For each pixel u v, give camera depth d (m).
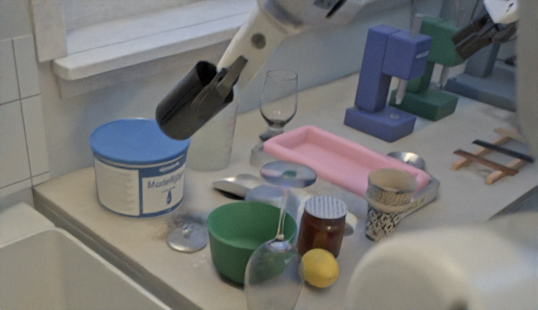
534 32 0.302
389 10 1.722
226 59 0.833
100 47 1.160
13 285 1.130
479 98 1.590
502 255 0.273
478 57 1.625
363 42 1.711
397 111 1.430
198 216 1.133
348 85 1.662
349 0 0.781
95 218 1.120
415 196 1.138
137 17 1.316
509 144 1.402
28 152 1.159
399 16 1.768
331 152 1.306
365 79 1.393
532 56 0.306
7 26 1.026
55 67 1.103
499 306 0.256
